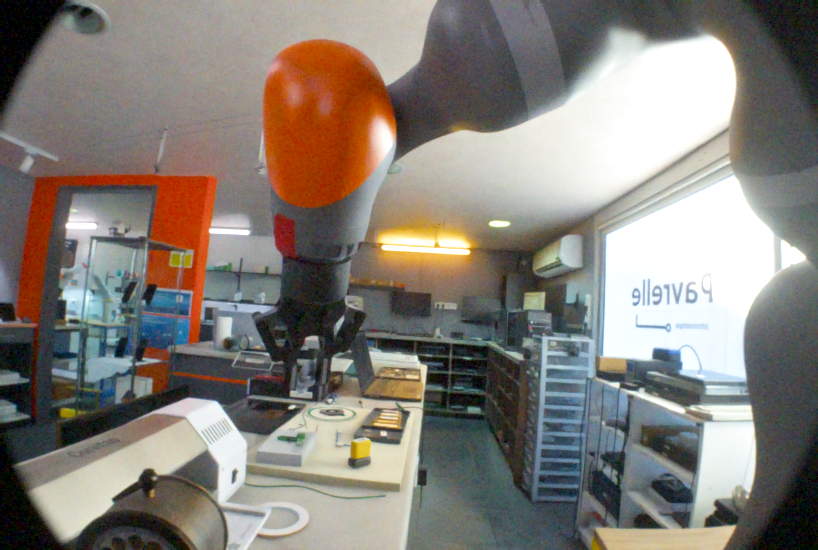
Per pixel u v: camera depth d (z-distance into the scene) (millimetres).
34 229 2933
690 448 1302
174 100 1736
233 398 2464
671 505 1375
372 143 346
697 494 1118
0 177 2586
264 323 410
